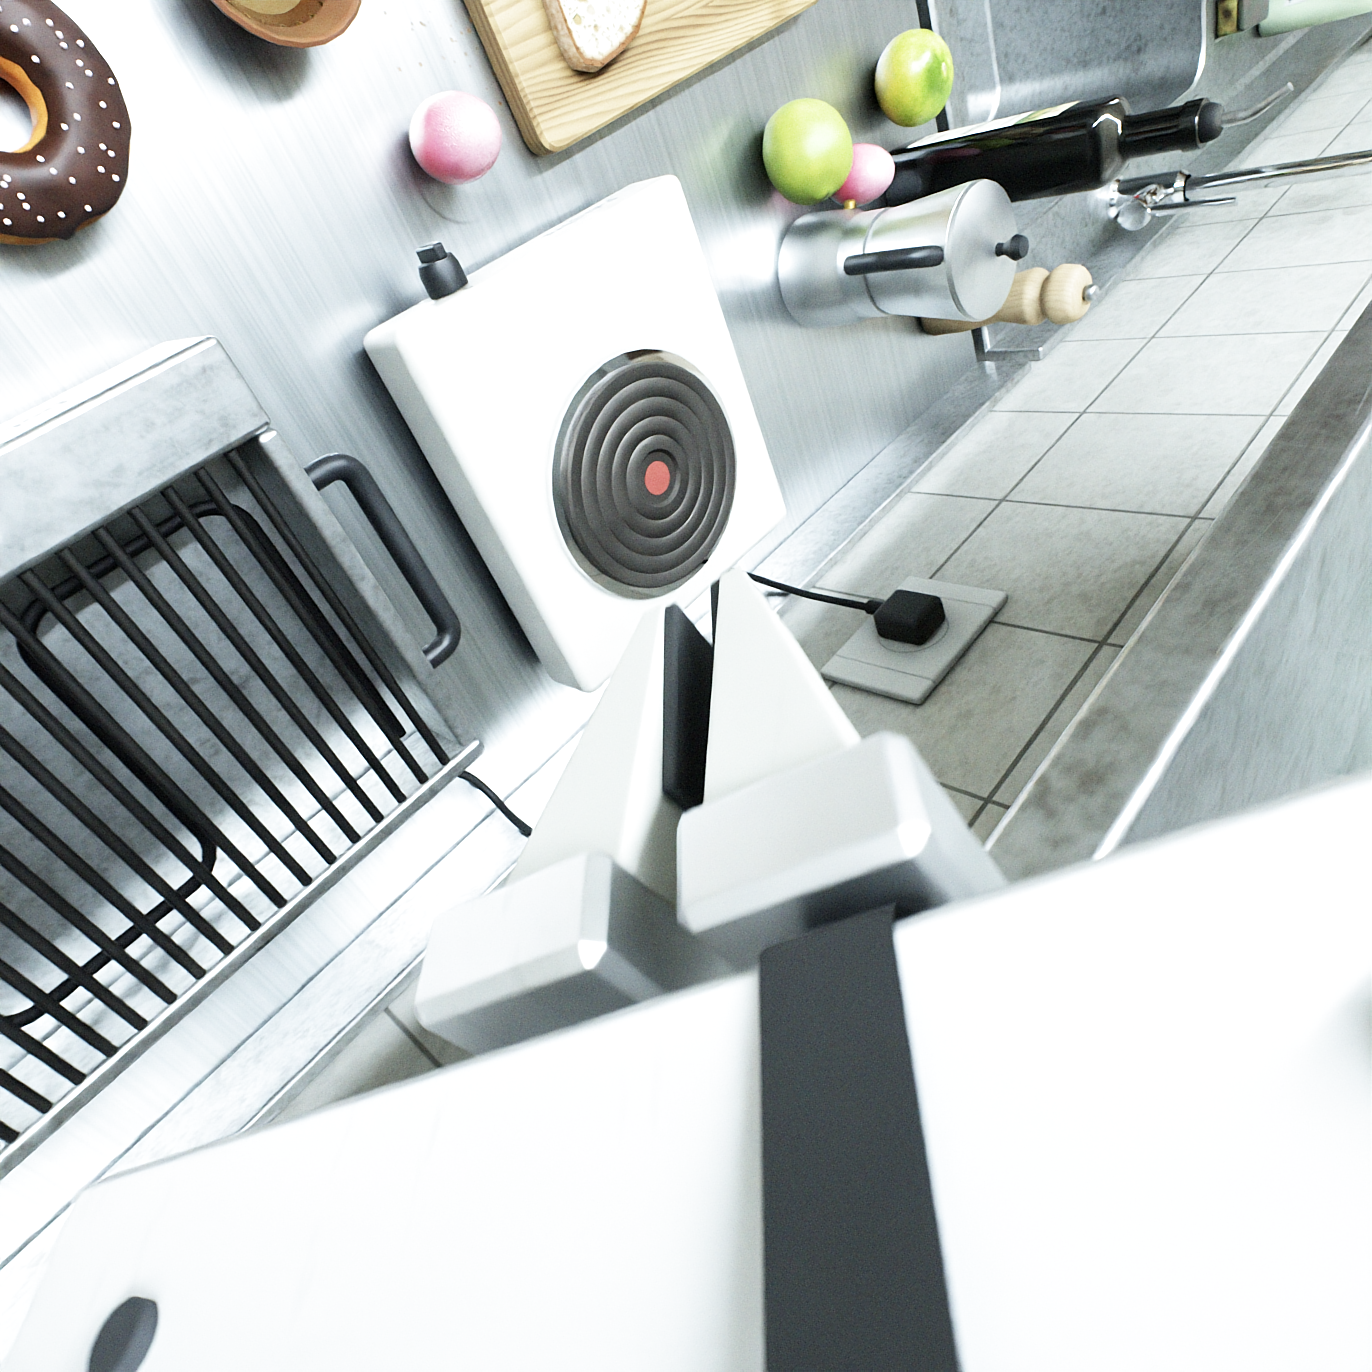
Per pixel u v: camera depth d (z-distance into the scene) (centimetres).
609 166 60.7
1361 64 132.8
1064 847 15.3
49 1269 8.5
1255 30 128.1
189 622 46.3
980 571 69.4
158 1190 8.4
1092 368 88.6
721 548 66.9
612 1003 7.9
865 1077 5.2
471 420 51.1
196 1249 7.6
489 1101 6.9
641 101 59.1
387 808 50.9
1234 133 124.1
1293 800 5.1
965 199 61.8
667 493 61.1
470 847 63.2
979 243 62.7
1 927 43.5
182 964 44.5
